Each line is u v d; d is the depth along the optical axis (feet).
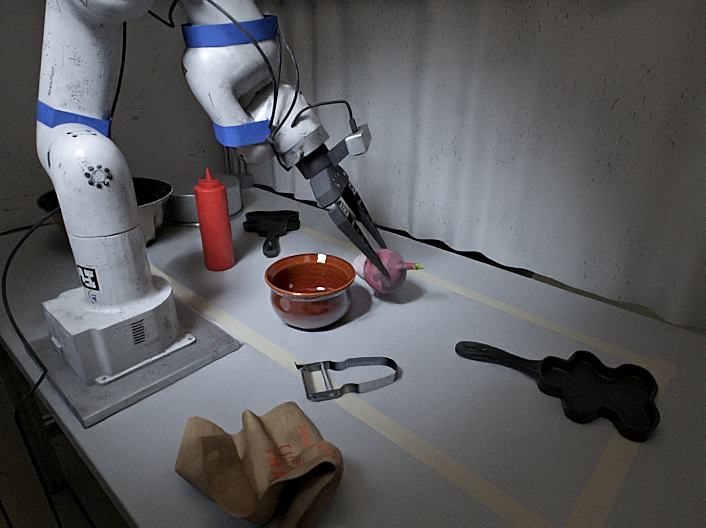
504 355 2.022
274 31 1.882
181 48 3.922
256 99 2.038
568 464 1.588
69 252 3.077
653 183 2.298
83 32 1.816
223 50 1.793
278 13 3.673
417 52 2.937
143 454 1.603
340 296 2.218
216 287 2.672
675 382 1.980
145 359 1.948
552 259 2.790
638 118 2.239
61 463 4.355
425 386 1.930
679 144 2.199
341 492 1.476
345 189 2.400
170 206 3.480
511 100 2.638
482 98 2.727
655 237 2.397
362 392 1.889
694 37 2.020
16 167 3.304
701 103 2.107
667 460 1.612
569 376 1.979
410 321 2.374
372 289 2.673
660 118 2.183
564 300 2.588
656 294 2.466
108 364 1.835
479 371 2.023
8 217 3.382
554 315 2.445
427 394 1.887
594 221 2.525
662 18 2.062
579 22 2.308
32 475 4.238
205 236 2.755
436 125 2.993
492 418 1.773
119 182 1.713
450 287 2.706
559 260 2.757
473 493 1.479
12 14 3.048
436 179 3.153
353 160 3.590
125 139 3.794
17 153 3.275
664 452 1.643
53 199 3.136
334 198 2.093
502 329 2.320
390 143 3.293
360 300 2.559
